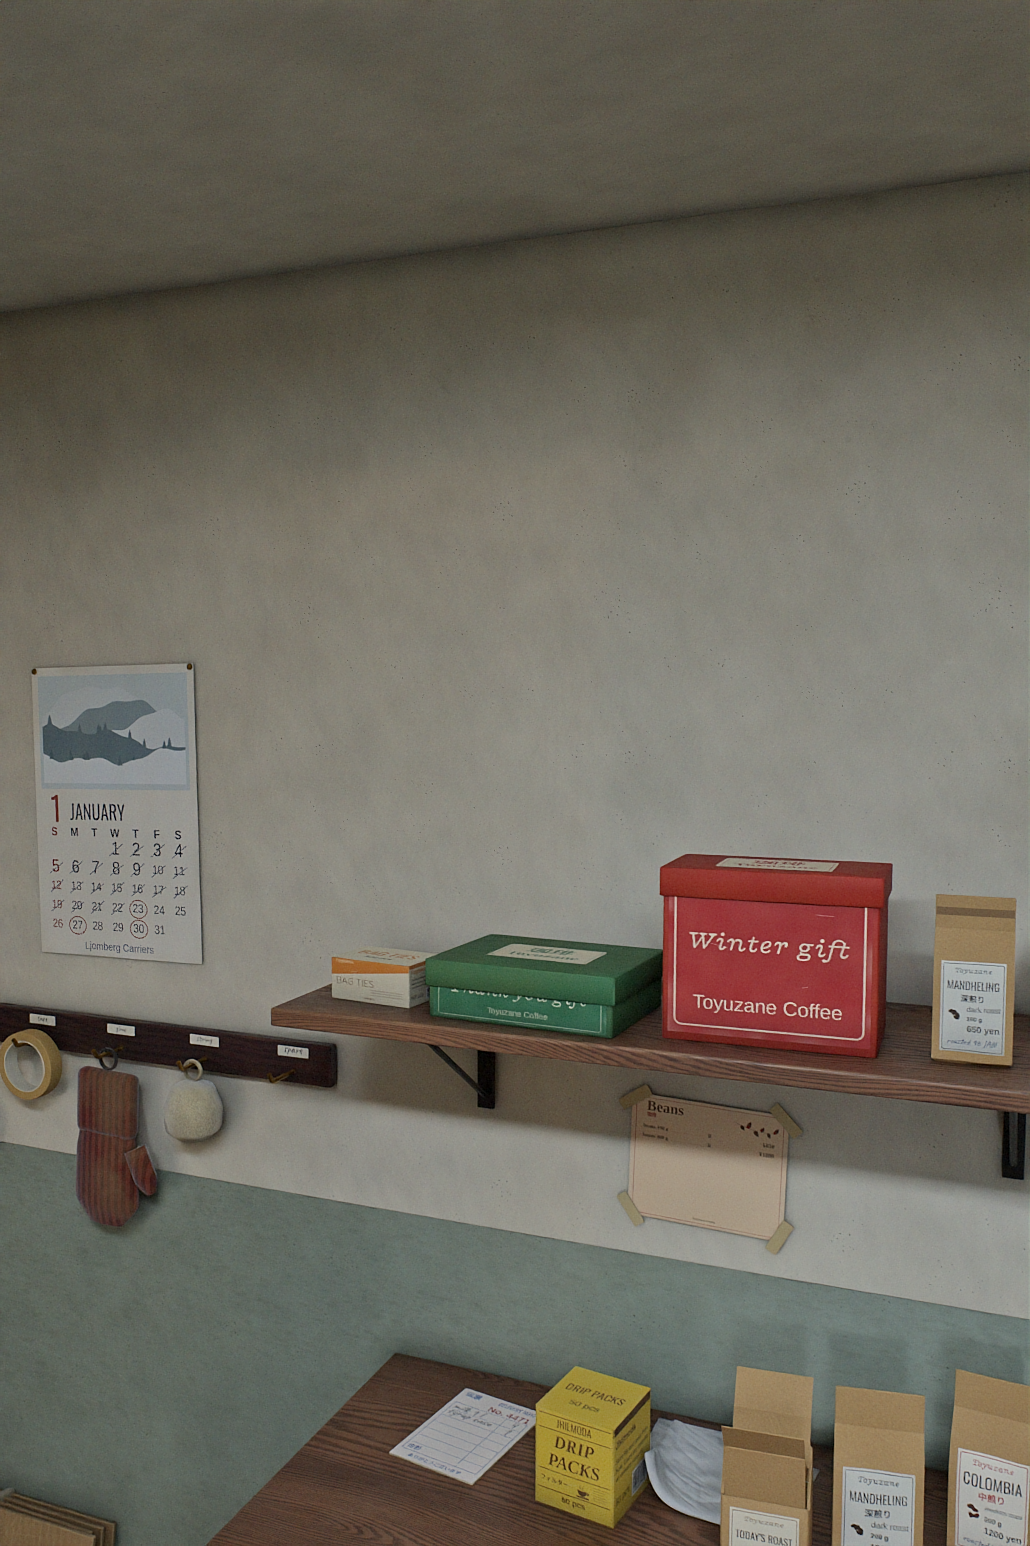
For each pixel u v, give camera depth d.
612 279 1.604
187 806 1.885
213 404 1.834
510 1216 1.731
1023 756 1.456
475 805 1.716
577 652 1.649
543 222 1.583
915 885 1.508
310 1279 1.856
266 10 1.086
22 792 2.007
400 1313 1.803
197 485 1.852
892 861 1.517
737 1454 1.300
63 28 1.114
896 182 1.452
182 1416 1.958
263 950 1.855
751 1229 1.602
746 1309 1.613
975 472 1.457
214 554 1.848
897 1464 1.321
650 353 1.591
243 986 1.872
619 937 1.650
